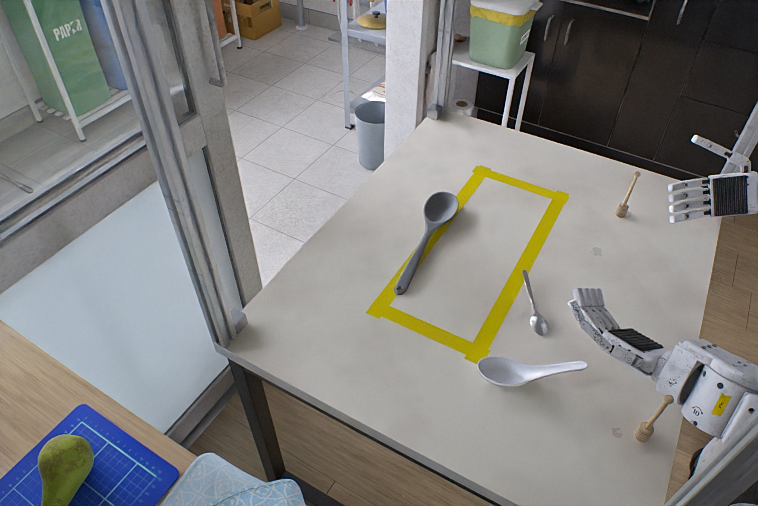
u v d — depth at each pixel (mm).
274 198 2336
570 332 929
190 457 654
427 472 1516
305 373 871
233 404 1658
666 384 753
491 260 1047
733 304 1939
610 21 2109
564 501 731
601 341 772
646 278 1016
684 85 2110
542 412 825
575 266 1037
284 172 2462
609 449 783
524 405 833
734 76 1996
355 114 2356
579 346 909
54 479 586
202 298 829
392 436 798
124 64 567
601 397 842
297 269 1028
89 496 616
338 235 1093
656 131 2277
